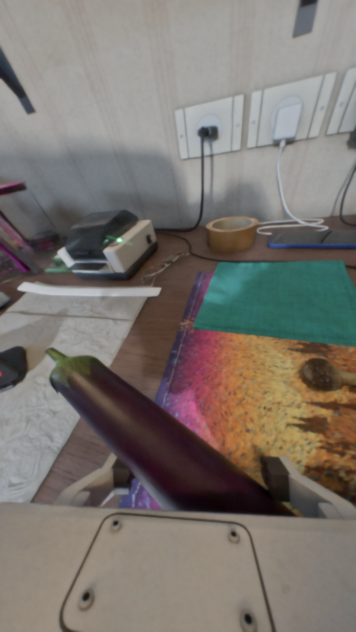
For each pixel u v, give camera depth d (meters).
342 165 0.396
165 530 0.069
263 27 0.285
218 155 0.418
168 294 0.332
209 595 0.052
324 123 0.353
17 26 0.324
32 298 0.381
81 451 0.177
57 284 0.419
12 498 0.158
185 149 0.415
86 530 0.070
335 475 0.140
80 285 0.401
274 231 0.450
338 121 0.343
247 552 0.062
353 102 0.323
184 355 0.235
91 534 0.069
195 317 0.281
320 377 0.167
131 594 0.053
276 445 0.157
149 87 0.354
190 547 0.064
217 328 0.256
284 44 0.294
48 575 0.058
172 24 0.296
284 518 0.073
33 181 0.539
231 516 0.074
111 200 0.544
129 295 0.343
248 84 0.331
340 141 0.368
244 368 0.211
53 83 0.372
